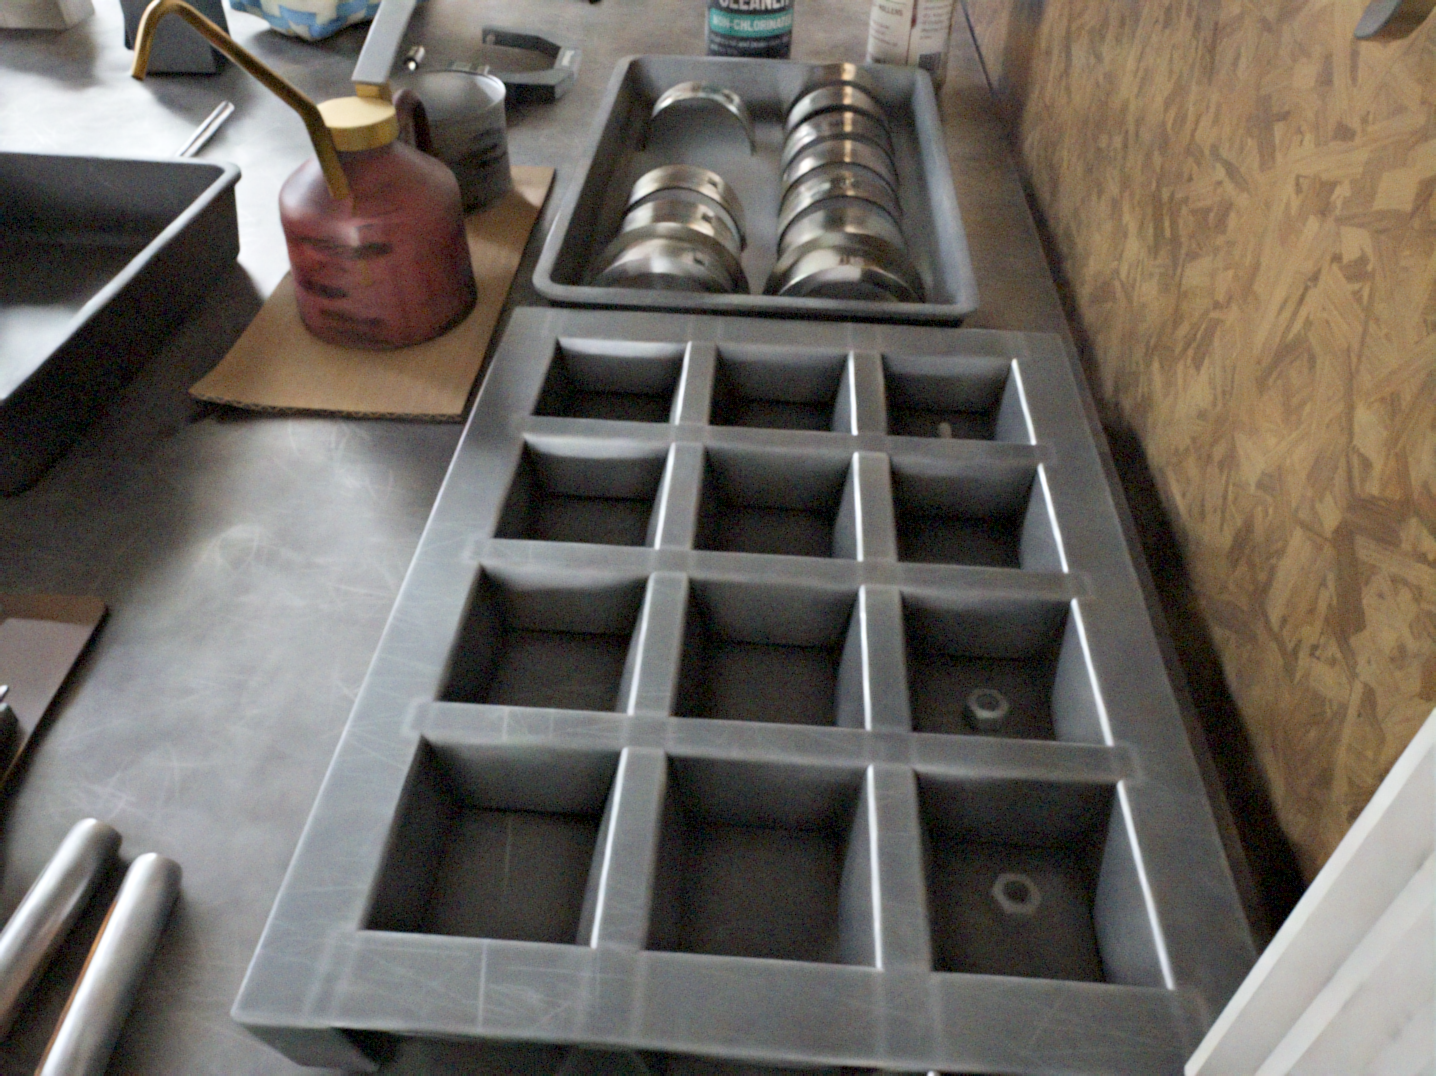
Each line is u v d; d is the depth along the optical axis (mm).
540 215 669
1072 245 605
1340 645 306
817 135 675
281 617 413
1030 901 319
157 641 403
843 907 318
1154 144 482
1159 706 350
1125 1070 264
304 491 469
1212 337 407
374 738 334
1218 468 395
